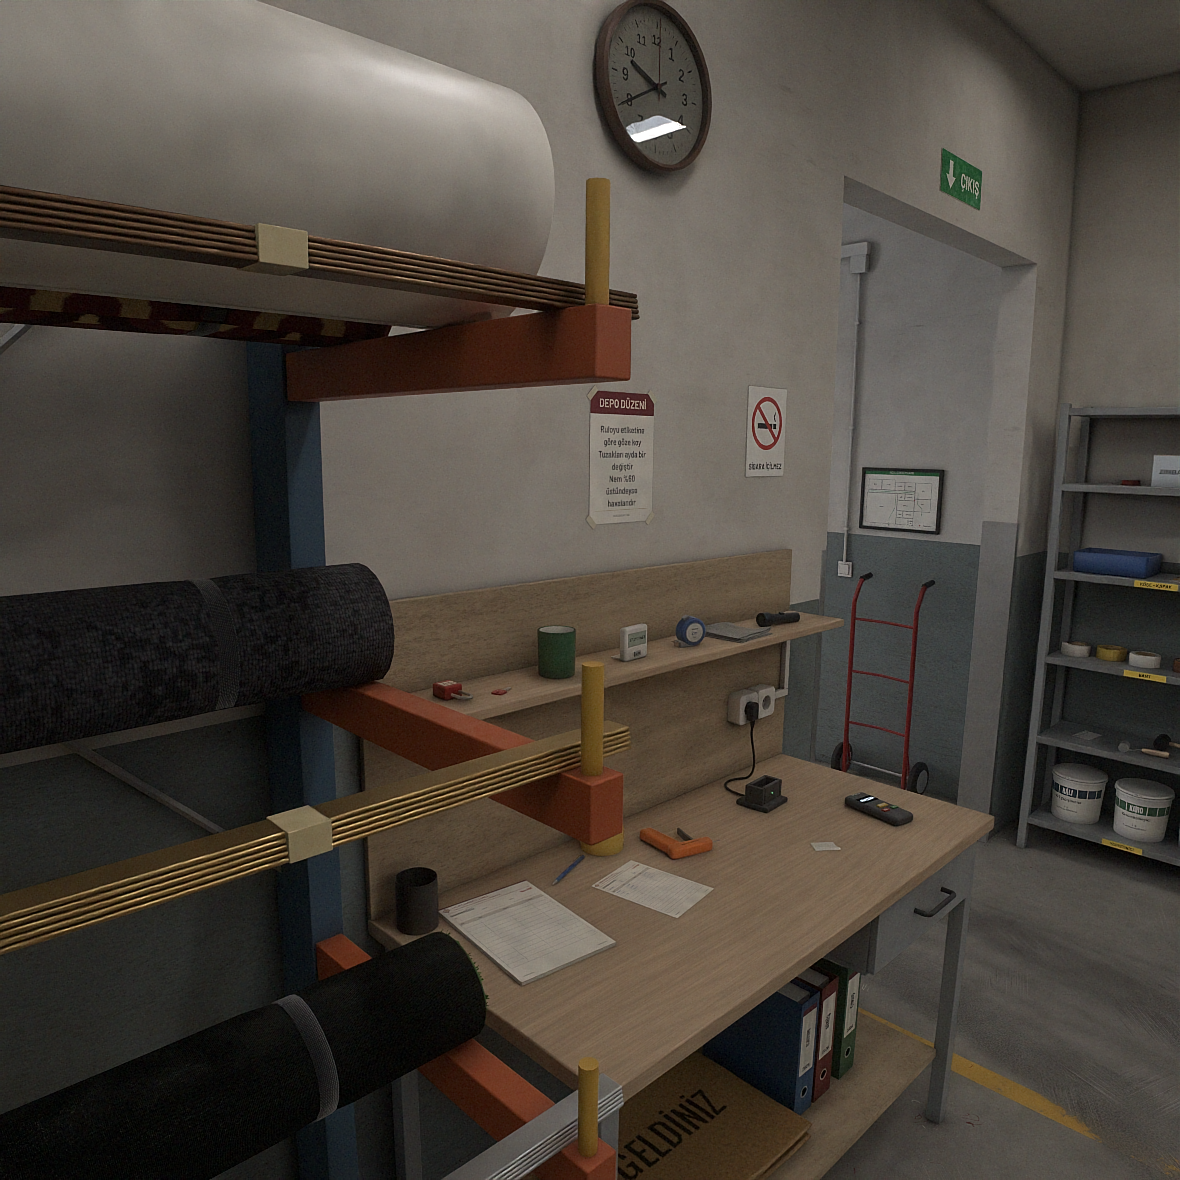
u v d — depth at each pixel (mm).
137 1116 896
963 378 4278
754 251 2259
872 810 2172
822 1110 2084
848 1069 2224
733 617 2368
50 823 1272
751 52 2150
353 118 767
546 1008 1418
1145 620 3817
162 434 1314
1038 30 3180
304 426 1326
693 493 2213
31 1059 1289
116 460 1273
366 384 1134
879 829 2105
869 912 1741
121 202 672
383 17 1465
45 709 950
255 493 1405
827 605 4981
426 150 821
